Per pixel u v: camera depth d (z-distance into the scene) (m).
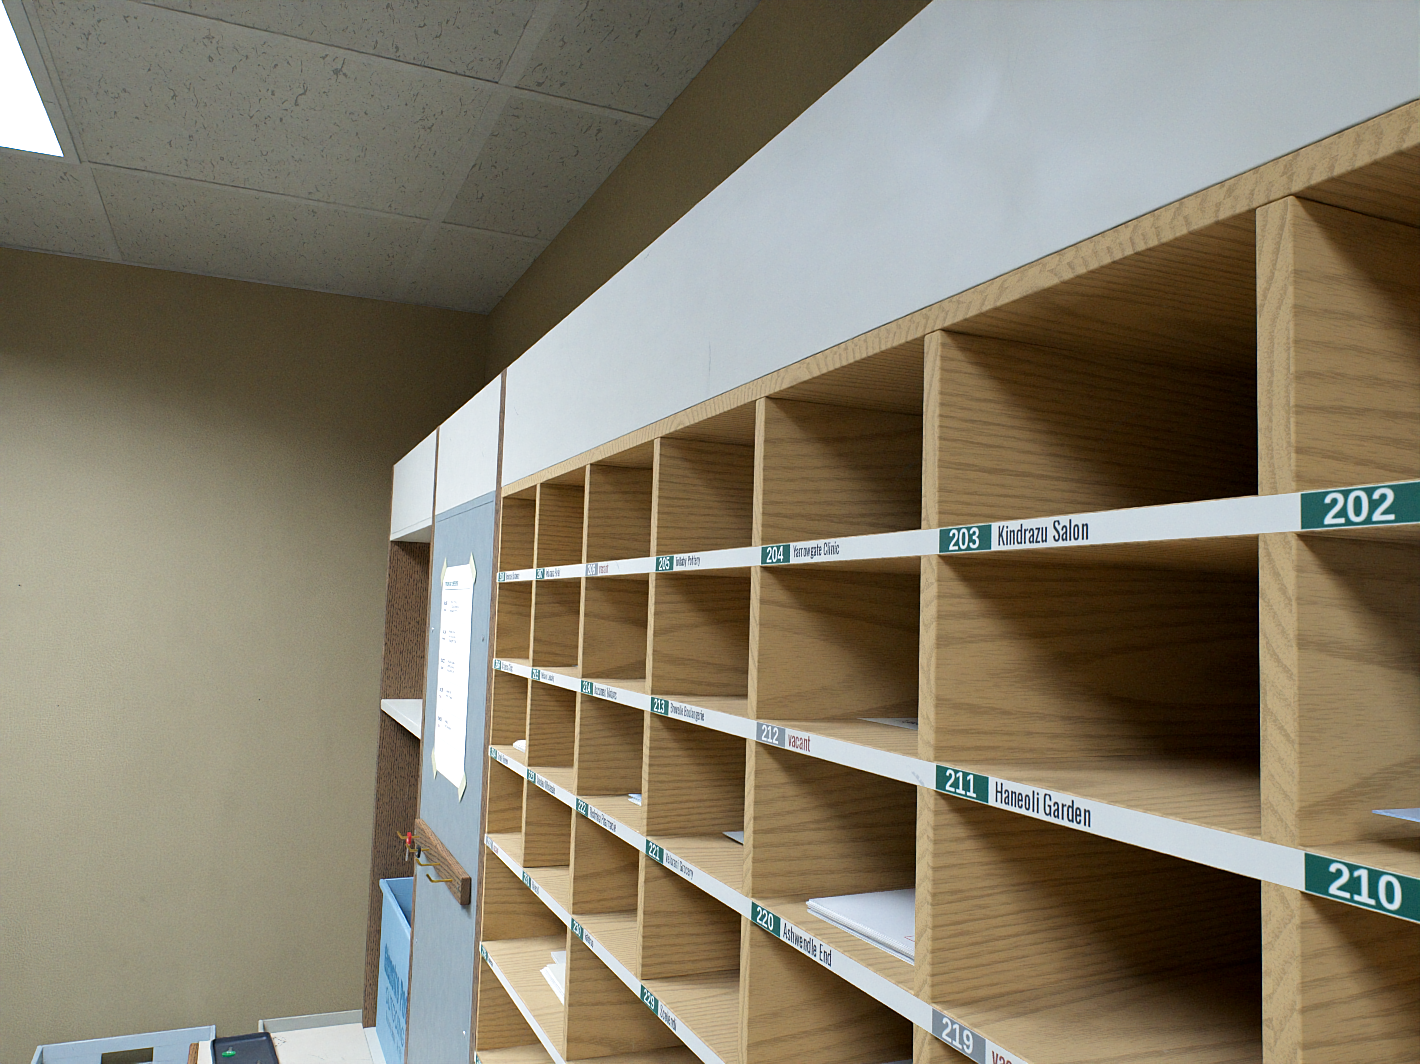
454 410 2.725
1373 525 0.273
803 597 0.606
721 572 0.697
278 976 2.486
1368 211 0.312
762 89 1.300
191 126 1.726
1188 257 0.356
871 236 0.508
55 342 2.381
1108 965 0.468
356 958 2.556
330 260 2.383
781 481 0.605
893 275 0.488
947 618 0.445
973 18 0.444
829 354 0.538
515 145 1.758
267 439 2.544
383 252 2.317
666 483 0.755
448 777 1.398
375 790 2.082
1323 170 0.293
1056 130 0.393
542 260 2.267
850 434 0.624
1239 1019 0.423
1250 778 0.416
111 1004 2.350
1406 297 0.319
